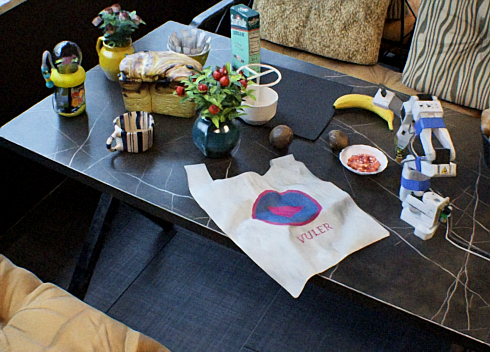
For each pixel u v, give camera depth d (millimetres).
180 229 2583
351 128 1786
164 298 2314
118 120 1676
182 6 3082
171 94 1756
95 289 2329
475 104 2338
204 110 1581
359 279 1370
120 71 1880
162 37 2135
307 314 2285
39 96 2372
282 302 2323
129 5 2699
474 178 1644
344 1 2501
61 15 2338
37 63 2305
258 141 1723
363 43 2517
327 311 2299
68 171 1622
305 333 2222
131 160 1641
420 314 1301
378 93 1493
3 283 1682
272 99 1788
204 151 1592
